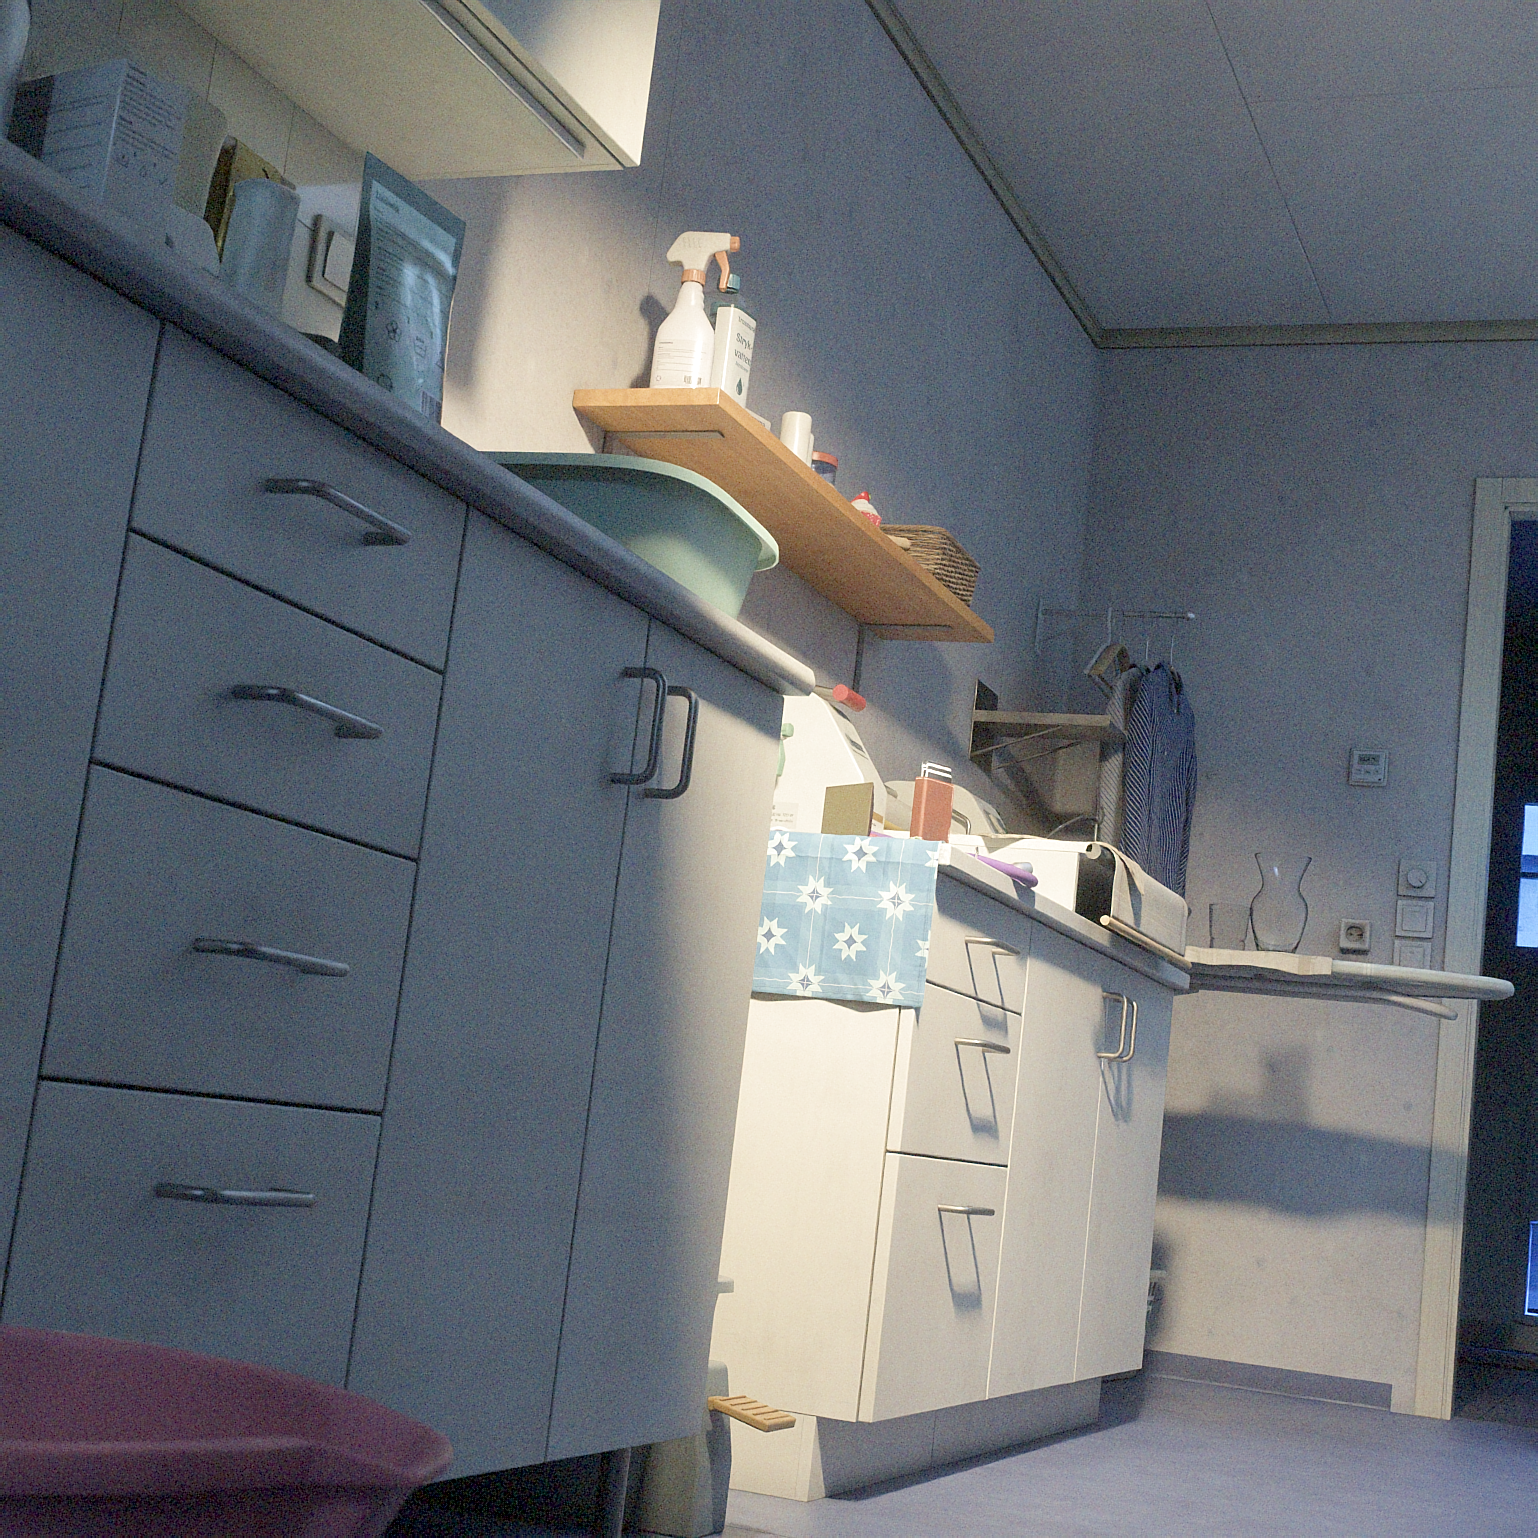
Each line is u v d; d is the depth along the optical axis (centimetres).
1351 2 414.8
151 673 147.3
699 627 219.0
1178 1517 306.6
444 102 254.8
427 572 177.9
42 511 137.2
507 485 182.5
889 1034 289.2
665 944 221.3
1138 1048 403.0
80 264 139.5
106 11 229.1
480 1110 189.4
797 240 400.3
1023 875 317.1
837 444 422.4
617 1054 212.7
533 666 194.4
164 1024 150.2
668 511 220.8
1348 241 516.9
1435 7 413.2
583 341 328.1
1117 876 355.3
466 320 297.8
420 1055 180.2
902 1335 290.2
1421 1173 522.5
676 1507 246.4
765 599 394.2
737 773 235.7
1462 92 443.0
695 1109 229.7
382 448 171.2
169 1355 94.0
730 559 234.1
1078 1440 384.1
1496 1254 816.3
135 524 145.2
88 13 215.0
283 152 257.7
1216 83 450.9
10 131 166.8
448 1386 186.6
